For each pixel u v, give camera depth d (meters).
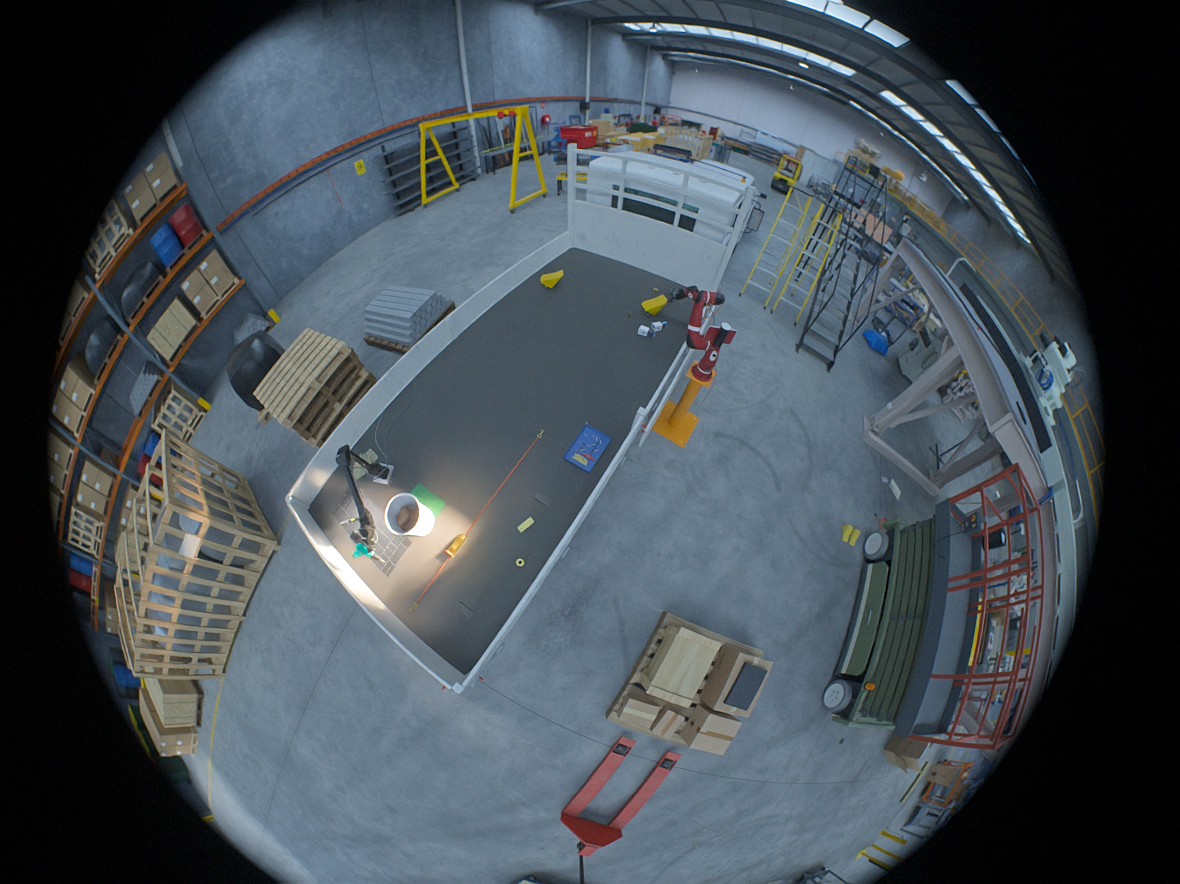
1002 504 1.479
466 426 2.271
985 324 1.643
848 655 1.982
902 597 1.744
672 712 1.892
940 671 0.892
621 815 1.461
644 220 2.710
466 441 2.214
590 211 2.927
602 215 2.905
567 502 2.022
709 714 1.745
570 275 3.169
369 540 1.537
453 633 1.615
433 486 2.051
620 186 2.481
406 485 2.048
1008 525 0.872
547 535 1.922
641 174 2.350
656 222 2.660
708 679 2.087
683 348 2.671
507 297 2.979
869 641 1.816
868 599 2.176
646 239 2.907
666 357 2.611
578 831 1.248
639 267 3.283
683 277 3.070
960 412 3.694
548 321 2.796
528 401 2.376
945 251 6.074
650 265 3.177
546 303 2.925
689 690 1.788
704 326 2.907
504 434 2.244
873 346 4.319
